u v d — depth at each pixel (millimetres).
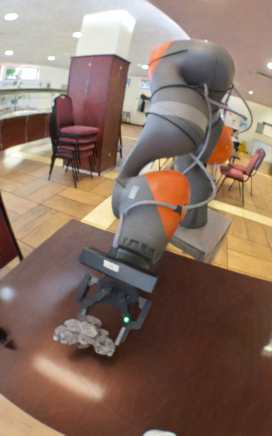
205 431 201
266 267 1800
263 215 2891
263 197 3657
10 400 195
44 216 1993
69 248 610
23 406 196
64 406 228
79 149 2400
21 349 307
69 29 2498
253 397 259
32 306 408
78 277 519
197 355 368
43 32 2430
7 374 245
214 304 502
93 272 545
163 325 433
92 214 2173
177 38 2789
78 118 2786
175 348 382
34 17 1621
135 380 307
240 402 254
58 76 7123
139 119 10079
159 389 294
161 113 369
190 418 234
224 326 440
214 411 244
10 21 1459
